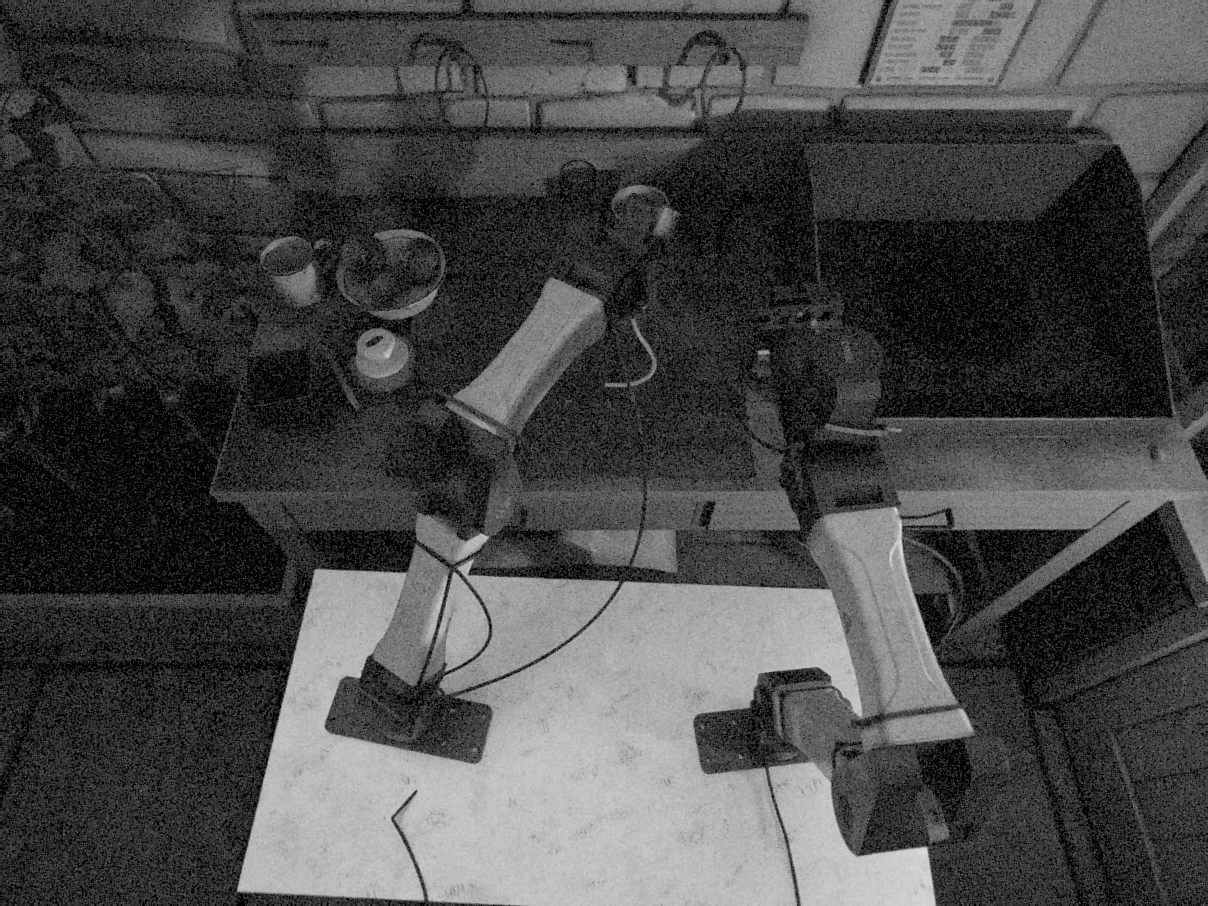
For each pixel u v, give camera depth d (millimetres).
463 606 1008
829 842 866
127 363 1836
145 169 1356
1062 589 1623
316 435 1099
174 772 1669
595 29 1105
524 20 1094
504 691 952
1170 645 1349
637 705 944
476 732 918
